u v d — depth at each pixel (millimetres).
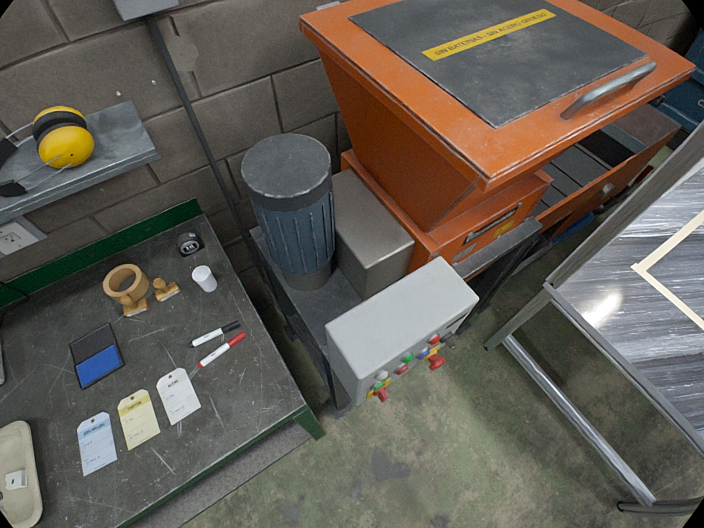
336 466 1511
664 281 1173
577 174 1427
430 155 604
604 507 1423
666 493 1439
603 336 1074
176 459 780
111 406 838
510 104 553
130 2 617
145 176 948
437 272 640
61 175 661
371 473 1497
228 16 773
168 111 861
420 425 1595
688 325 1091
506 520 1407
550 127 530
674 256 1226
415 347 605
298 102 1049
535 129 527
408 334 579
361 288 909
